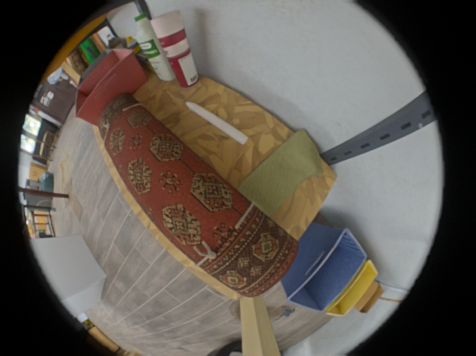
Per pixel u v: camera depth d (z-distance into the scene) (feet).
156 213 0.585
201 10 0.363
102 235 2.045
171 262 1.984
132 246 2.025
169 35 0.442
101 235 2.043
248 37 0.499
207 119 0.919
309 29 0.249
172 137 0.720
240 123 0.955
